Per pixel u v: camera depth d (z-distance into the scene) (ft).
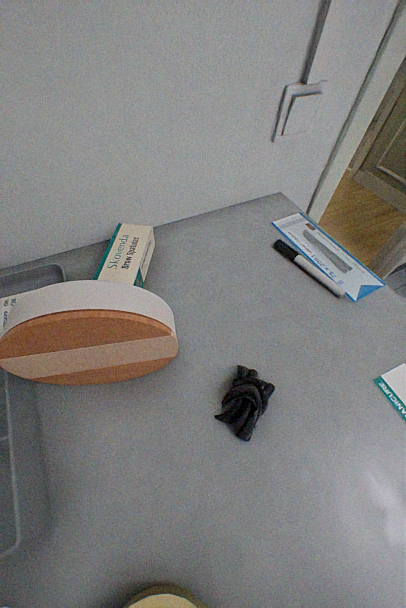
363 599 0.654
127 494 0.760
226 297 1.209
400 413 0.925
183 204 1.485
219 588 0.655
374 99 1.495
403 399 0.955
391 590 0.666
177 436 0.856
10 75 0.797
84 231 1.323
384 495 0.784
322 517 0.747
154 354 0.809
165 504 0.750
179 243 1.418
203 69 1.021
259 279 1.285
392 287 5.098
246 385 0.868
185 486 0.777
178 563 0.679
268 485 0.787
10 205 1.073
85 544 0.693
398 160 6.367
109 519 0.725
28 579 0.651
